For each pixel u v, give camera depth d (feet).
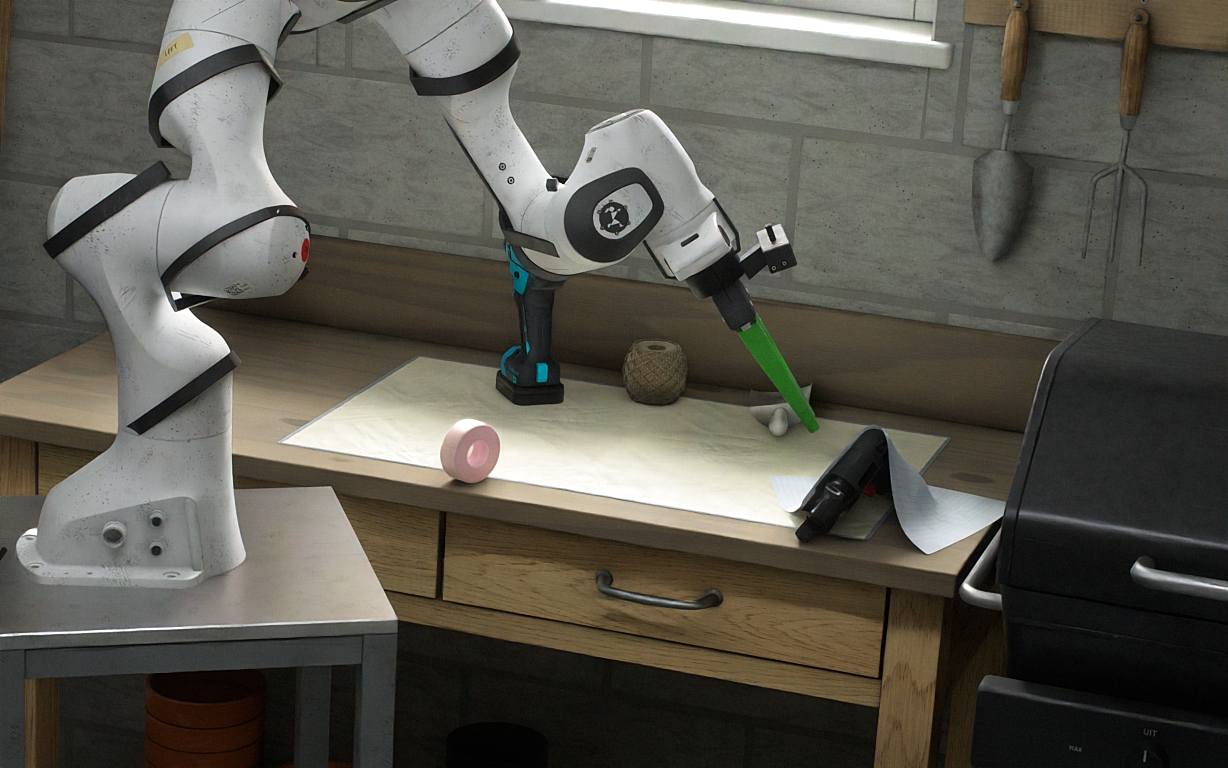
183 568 9.236
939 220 11.515
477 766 11.874
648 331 11.979
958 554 10.154
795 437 11.333
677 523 10.294
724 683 12.386
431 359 12.069
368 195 12.299
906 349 11.635
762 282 11.837
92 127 12.645
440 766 12.959
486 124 9.951
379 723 9.130
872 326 11.656
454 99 9.696
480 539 10.703
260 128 9.182
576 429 11.264
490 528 10.677
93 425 10.974
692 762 12.539
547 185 9.913
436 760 12.958
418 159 12.178
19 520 9.680
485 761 12.270
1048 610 9.386
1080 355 9.736
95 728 13.517
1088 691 9.457
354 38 12.123
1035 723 9.359
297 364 11.897
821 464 11.022
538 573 10.663
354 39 12.124
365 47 12.117
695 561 10.443
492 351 12.238
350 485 10.630
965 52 11.301
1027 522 9.336
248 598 9.121
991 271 11.504
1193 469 9.329
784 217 11.727
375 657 9.056
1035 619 9.416
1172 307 11.305
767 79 11.590
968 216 11.472
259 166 9.069
